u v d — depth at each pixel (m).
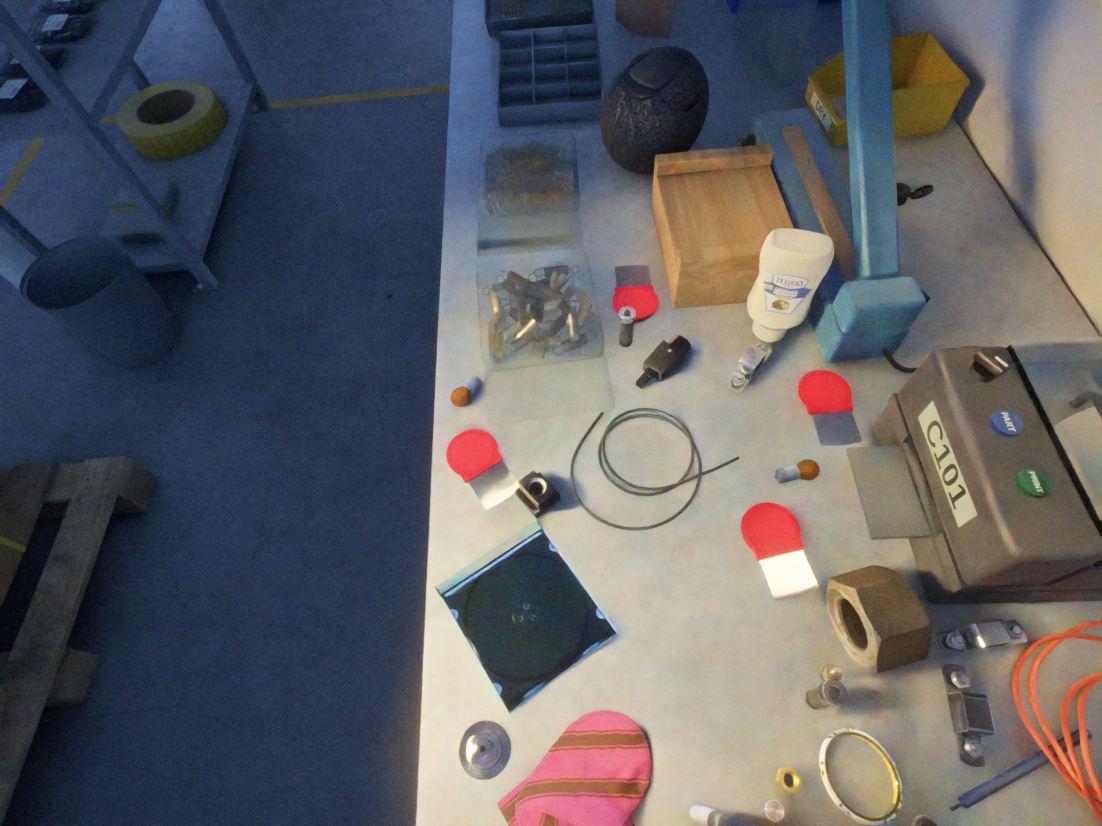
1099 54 0.716
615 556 0.628
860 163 0.646
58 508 1.581
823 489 0.651
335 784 1.234
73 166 2.365
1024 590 0.531
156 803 1.238
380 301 1.906
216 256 2.059
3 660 1.295
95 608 1.456
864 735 0.524
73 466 1.533
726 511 0.645
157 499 1.597
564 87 1.023
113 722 1.322
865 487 0.591
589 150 0.967
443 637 0.597
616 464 0.682
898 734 0.530
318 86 2.549
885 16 0.634
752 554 0.620
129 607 1.452
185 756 1.279
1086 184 0.743
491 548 0.641
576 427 0.710
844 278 0.717
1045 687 0.542
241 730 1.297
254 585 1.460
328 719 1.298
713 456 0.679
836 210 0.772
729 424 0.699
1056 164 0.784
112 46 1.664
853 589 0.525
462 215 0.908
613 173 0.935
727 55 1.079
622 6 1.126
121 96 2.598
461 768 0.538
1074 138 0.755
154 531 1.550
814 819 0.503
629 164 0.885
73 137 2.463
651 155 0.861
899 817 0.500
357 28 2.771
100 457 1.674
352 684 1.331
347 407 1.709
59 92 1.419
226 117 2.255
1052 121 0.785
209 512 1.568
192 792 1.244
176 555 1.512
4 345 1.908
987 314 0.755
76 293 1.764
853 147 0.654
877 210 0.648
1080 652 0.555
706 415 0.707
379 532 1.511
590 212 0.894
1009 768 0.508
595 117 1.009
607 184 0.923
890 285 0.654
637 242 0.857
